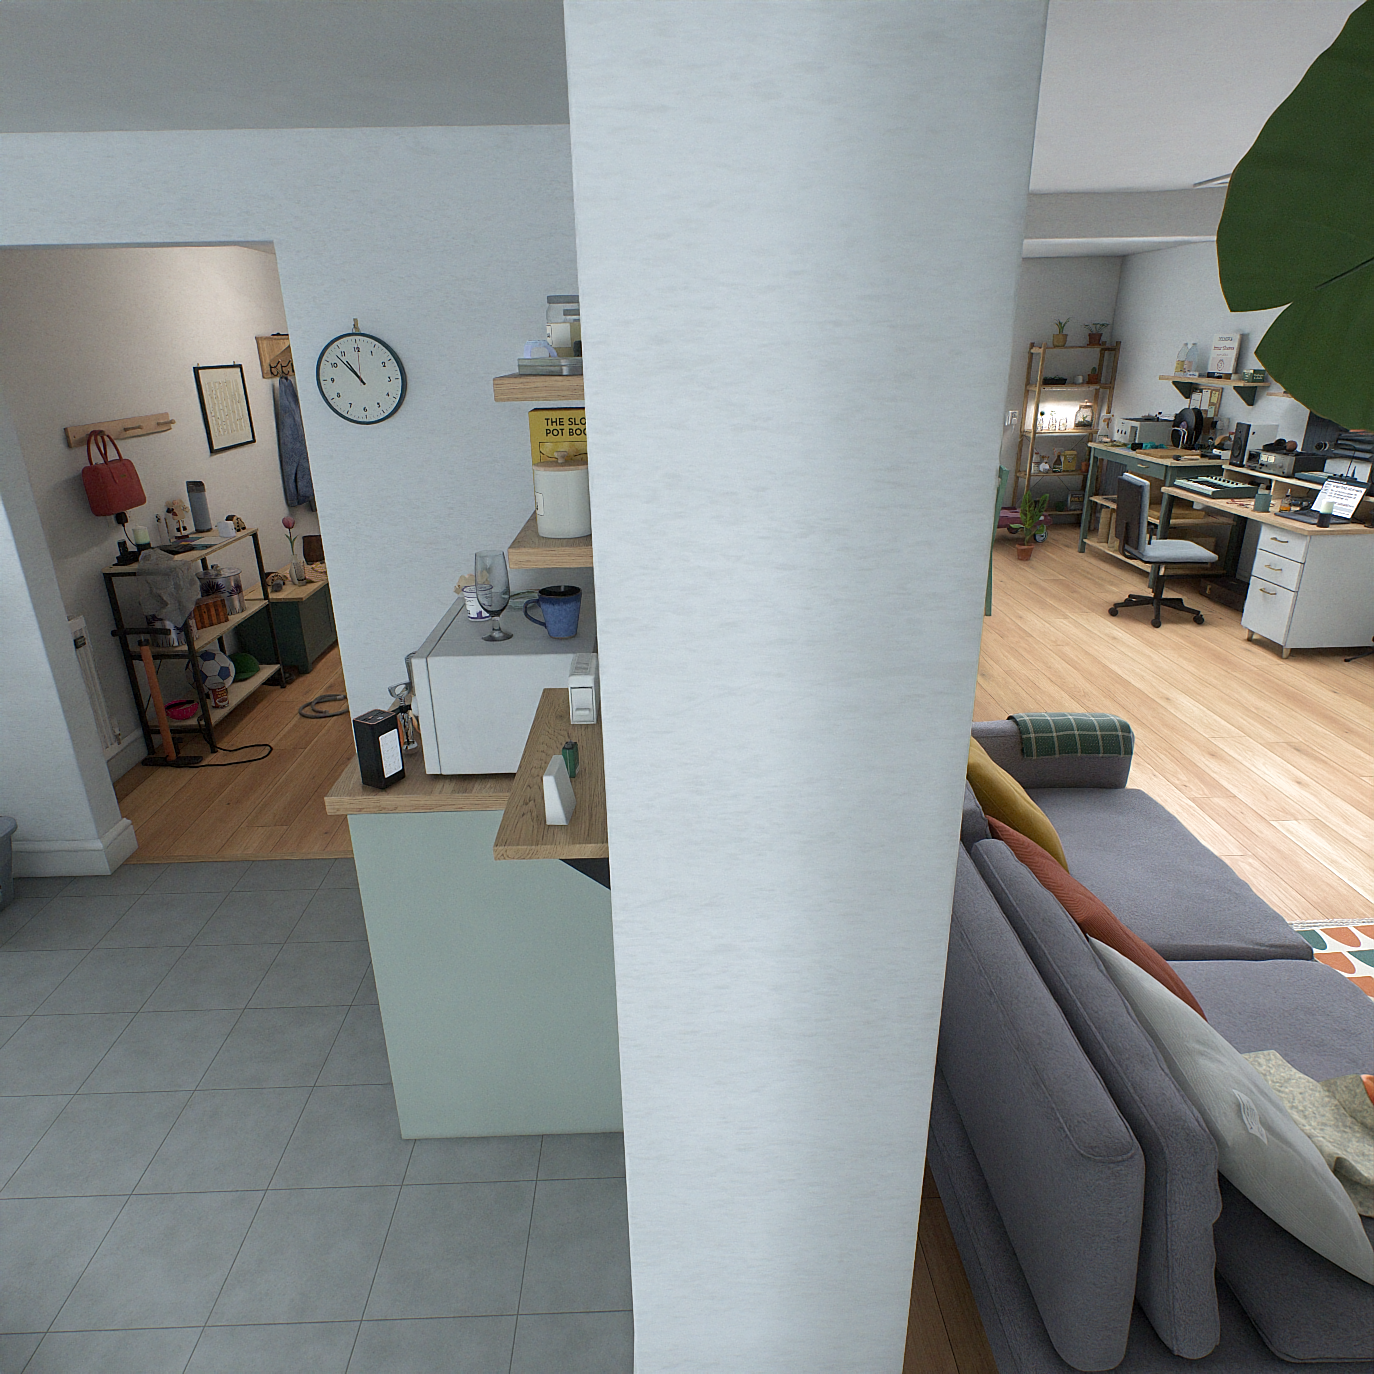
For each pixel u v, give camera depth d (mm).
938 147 741
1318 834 3353
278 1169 2072
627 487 834
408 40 1755
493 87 2091
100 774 3231
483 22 1664
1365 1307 1291
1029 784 2811
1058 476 8698
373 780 1841
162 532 4277
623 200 750
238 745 4280
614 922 1006
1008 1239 1476
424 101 2200
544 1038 2046
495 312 2626
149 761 4094
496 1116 2125
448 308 2619
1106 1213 1145
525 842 1113
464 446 2759
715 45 712
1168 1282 1234
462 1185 2024
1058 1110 1211
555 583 2920
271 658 5152
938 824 971
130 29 1665
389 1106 2237
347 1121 2196
